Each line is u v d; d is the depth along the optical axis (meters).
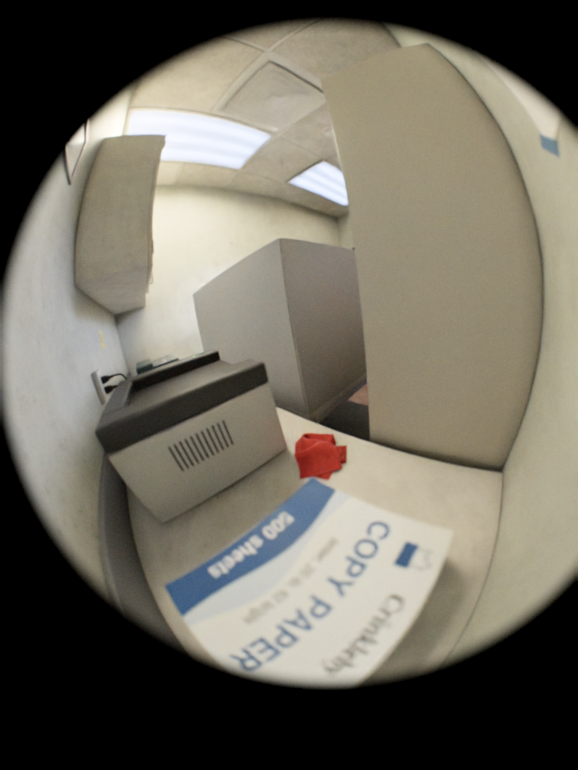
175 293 1.441
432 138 0.182
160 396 0.269
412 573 0.106
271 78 0.347
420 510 0.255
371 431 0.472
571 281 0.096
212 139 0.765
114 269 0.379
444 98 0.113
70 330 0.234
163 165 0.781
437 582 0.121
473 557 0.135
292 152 1.228
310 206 2.564
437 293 0.294
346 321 0.850
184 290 1.507
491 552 0.127
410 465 0.364
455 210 0.225
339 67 0.306
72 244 0.195
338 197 2.343
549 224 0.110
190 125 0.519
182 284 1.481
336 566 0.131
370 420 0.464
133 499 0.240
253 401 0.390
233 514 0.277
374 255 0.341
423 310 0.318
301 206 2.497
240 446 0.367
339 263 0.782
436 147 0.188
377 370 0.413
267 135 0.922
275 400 0.825
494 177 0.158
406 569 0.113
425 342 0.333
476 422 0.301
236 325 0.861
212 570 0.109
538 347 0.202
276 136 0.965
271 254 0.584
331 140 1.109
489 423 0.284
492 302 0.240
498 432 0.274
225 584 0.096
